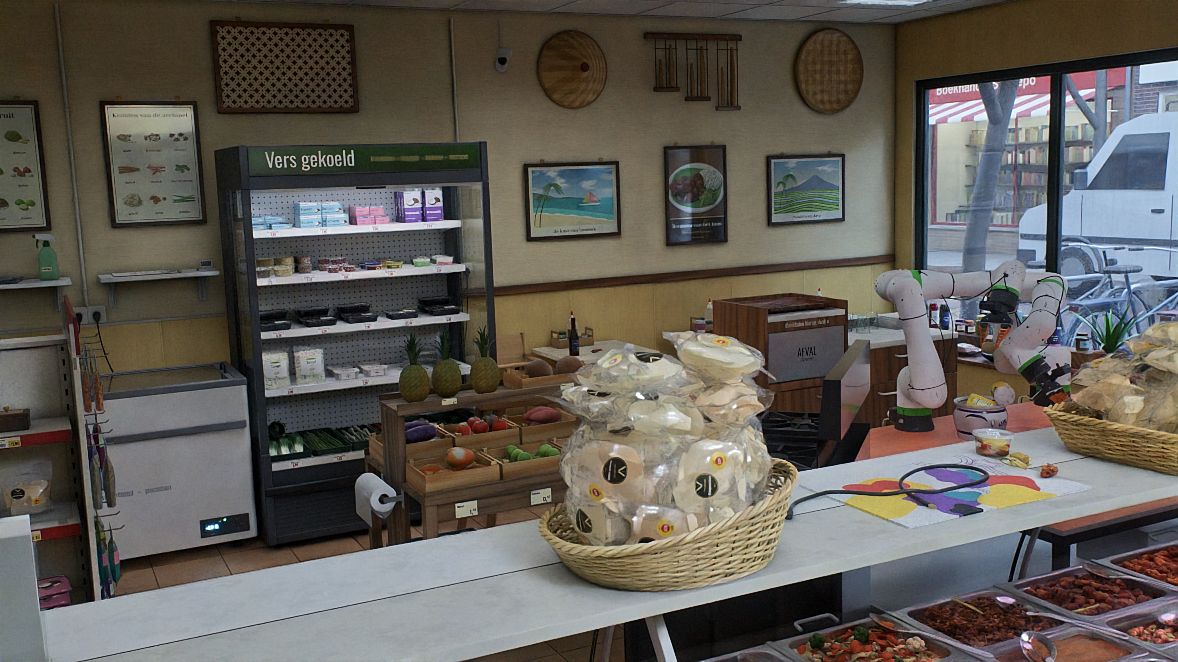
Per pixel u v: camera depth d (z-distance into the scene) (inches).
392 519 173.53
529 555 72.27
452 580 68.32
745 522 65.15
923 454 93.78
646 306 285.98
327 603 65.38
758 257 299.87
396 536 172.34
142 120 228.50
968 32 288.54
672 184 285.05
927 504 78.60
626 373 63.03
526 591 66.10
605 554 64.10
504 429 186.48
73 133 223.74
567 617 62.06
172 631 62.20
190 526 214.78
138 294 232.18
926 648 99.26
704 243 290.78
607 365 64.56
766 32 293.35
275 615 63.88
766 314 206.76
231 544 224.04
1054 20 264.89
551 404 211.45
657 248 285.76
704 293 293.37
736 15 282.83
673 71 279.14
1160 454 85.26
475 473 161.74
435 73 255.06
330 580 69.09
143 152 229.21
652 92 280.31
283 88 239.97
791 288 305.64
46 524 139.09
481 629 60.84
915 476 86.82
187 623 63.24
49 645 61.01
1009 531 76.07
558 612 62.80
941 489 82.21
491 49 260.37
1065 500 80.18
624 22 274.81
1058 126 268.13
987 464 89.58
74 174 223.90
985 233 400.95
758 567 67.99
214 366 233.63
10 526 55.34
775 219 300.31
